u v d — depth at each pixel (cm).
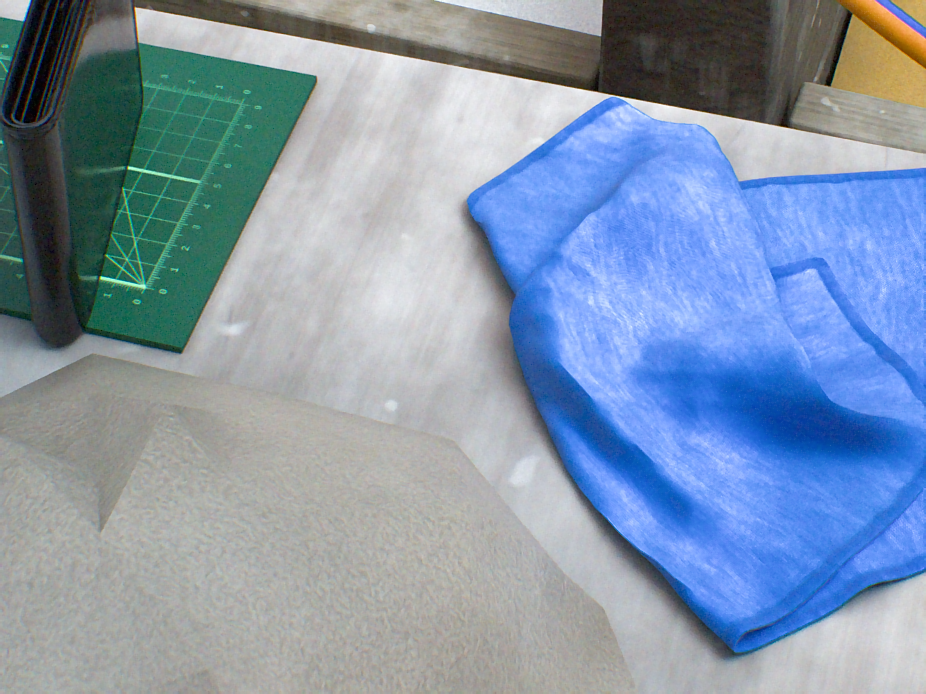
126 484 60.0
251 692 56.3
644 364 74.8
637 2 135.1
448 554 62.5
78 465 63.0
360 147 83.3
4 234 79.3
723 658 68.3
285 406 70.5
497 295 78.4
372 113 84.5
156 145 82.6
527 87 85.8
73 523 59.2
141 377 70.3
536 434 74.2
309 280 78.6
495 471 73.1
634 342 75.6
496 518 65.7
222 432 65.4
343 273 78.9
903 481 72.8
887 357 75.8
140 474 60.4
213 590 58.4
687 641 68.7
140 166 81.9
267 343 76.6
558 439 73.3
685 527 71.1
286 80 85.3
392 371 75.9
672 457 72.3
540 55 143.6
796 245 80.2
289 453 64.6
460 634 61.2
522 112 84.8
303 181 82.0
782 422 73.2
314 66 86.3
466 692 60.8
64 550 58.6
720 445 73.5
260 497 61.5
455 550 62.7
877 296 78.6
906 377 74.8
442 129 84.0
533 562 66.1
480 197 80.8
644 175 78.6
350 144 83.4
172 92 84.6
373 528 61.9
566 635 66.7
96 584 58.0
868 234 80.7
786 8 133.8
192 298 77.5
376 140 83.5
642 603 69.6
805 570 69.9
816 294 78.4
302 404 71.5
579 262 75.8
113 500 59.8
